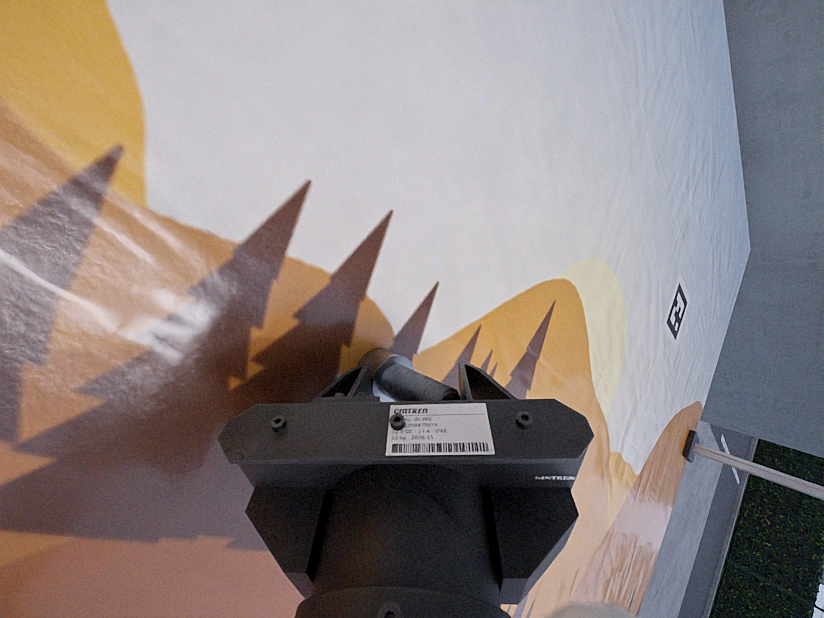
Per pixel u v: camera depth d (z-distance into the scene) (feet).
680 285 1.817
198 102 0.452
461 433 0.320
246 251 0.513
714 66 1.690
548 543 0.330
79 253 0.402
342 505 0.347
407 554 0.286
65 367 0.408
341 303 0.621
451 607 0.255
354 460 0.308
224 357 0.515
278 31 0.497
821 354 3.847
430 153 0.695
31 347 0.388
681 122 1.514
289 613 0.643
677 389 2.069
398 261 0.684
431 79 0.672
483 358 0.889
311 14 0.521
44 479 0.410
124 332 0.438
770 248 2.956
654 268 1.550
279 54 0.503
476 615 0.259
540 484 0.372
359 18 0.568
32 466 0.402
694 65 1.521
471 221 0.794
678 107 1.469
